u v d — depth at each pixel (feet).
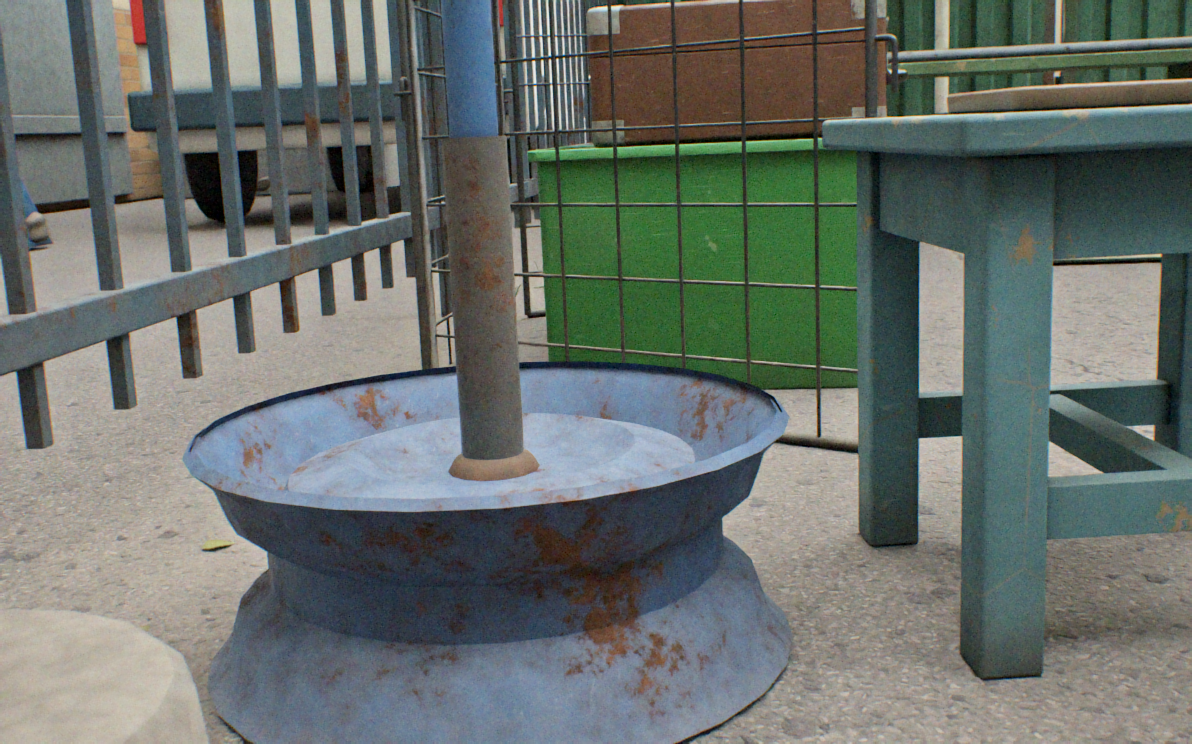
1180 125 2.014
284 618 2.226
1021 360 2.139
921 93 14.811
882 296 2.856
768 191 4.611
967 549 2.275
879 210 2.818
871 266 2.843
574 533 1.958
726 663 2.190
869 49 3.552
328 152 23.078
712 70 4.711
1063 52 9.722
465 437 2.405
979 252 2.133
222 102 3.948
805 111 4.699
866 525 2.991
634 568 2.120
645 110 4.769
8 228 2.805
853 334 4.677
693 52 4.710
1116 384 2.986
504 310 2.351
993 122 1.997
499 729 1.990
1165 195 2.124
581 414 2.921
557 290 4.779
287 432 2.680
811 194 4.595
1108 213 2.124
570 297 4.778
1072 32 14.490
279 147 4.377
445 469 2.462
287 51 14.525
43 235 13.347
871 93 3.574
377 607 2.076
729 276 4.690
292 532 2.019
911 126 2.260
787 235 4.634
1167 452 2.422
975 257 2.154
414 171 4.813
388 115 14.311
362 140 14.760
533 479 2.363
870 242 2.834
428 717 1.998
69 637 1.472
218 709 2.235
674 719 2.073
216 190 16.307
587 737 2.007
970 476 2.238
